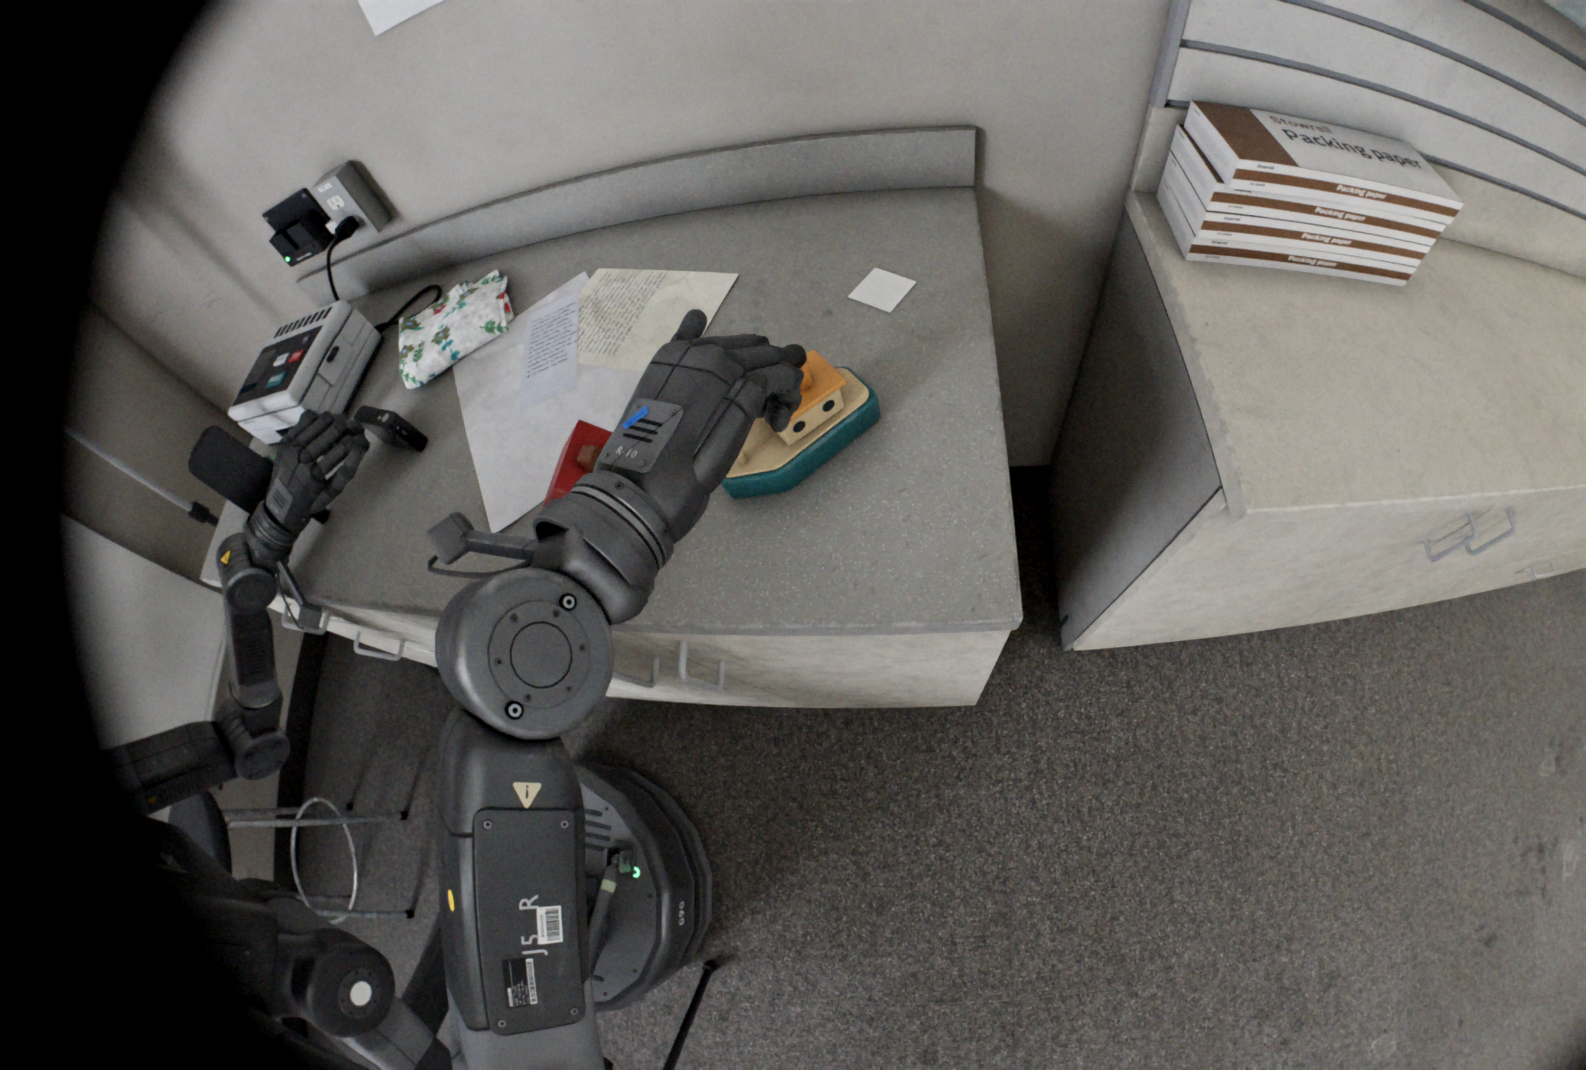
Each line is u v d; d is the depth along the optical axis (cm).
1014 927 94.4
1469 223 60.5
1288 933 88.4
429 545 42.9
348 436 39.1
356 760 102.2
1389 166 46.8
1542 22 30.5
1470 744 103.0
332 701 109.4
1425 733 106.2
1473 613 119.6
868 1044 81.9
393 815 92.9
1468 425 47.6
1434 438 46.8
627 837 81.4
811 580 41.6
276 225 47.1
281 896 28.4
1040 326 89.9
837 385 41.0
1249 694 115.3
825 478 45.6
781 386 29.8
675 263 59.2
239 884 19.7
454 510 44.7
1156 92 51.5
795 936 93.4
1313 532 56.6
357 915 68.7
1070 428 108.8
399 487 46.1
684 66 47.8
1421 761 103.1
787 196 63.8
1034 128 58.2
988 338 52.2
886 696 87.4
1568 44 31.1
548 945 14.4
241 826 50.2
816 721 115.5
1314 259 55.7
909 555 42.4
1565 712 101.9
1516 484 44.0
